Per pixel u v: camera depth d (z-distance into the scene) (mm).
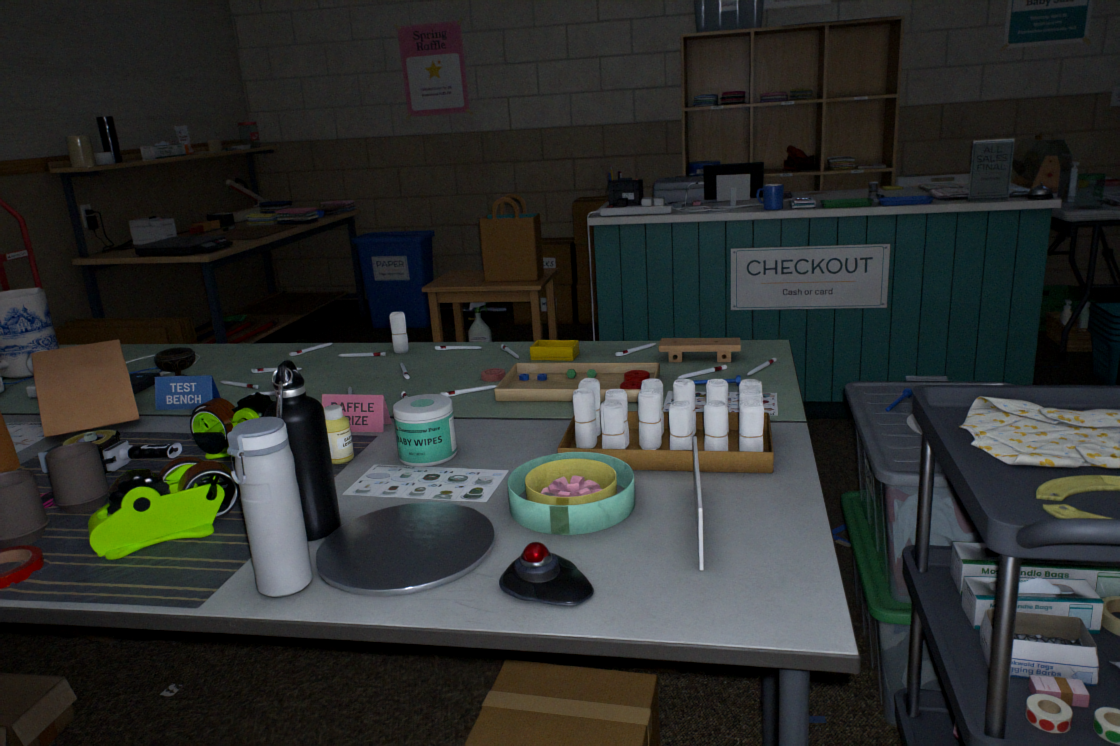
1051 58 4938
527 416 1838
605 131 5504
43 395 1892
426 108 5668
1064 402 1540
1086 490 1229
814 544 1256
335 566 1257
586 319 5516
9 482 1431
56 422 1862
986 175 3298
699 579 1183
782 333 3599
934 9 4966
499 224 3991
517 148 5640
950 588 1600
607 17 5296
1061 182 4352
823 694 2040
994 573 1553
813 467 1508
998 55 4978
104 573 1301
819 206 3478
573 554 1268
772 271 3526
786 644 1035
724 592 1149
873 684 2065
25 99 4088
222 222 5269
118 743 2034
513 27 5417
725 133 5347
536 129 5582
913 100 5127
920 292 3448
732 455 1496
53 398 1893
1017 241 3328
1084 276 5252
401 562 1256
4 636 2496
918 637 1697
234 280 5734
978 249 3361
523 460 1612
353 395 1812
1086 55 4904
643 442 1608
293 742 1994
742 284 3564
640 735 1635
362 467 1627
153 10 4973
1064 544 1078
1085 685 1334
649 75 5354
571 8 5320
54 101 4257
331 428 1620
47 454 1494
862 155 5242
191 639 2415
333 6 5583
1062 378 4022
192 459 1445
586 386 1659
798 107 5225
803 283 3518
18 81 4052
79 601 1230
